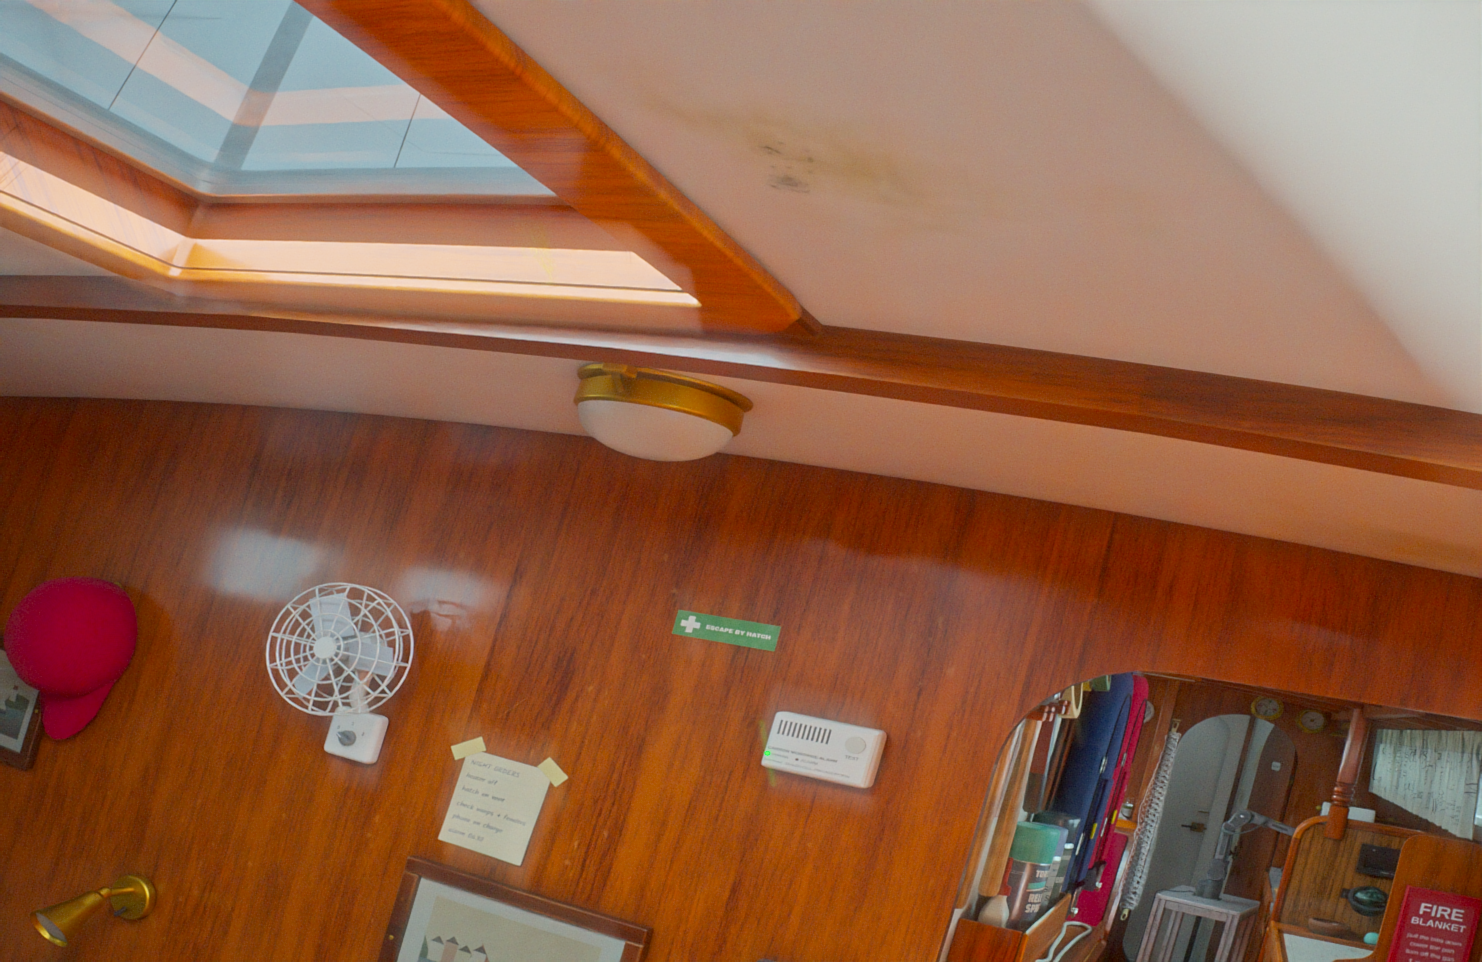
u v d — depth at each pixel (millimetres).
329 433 1546
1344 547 1056
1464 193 354
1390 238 403
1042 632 1160
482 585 1399
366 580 1460
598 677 1314
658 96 434
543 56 418
